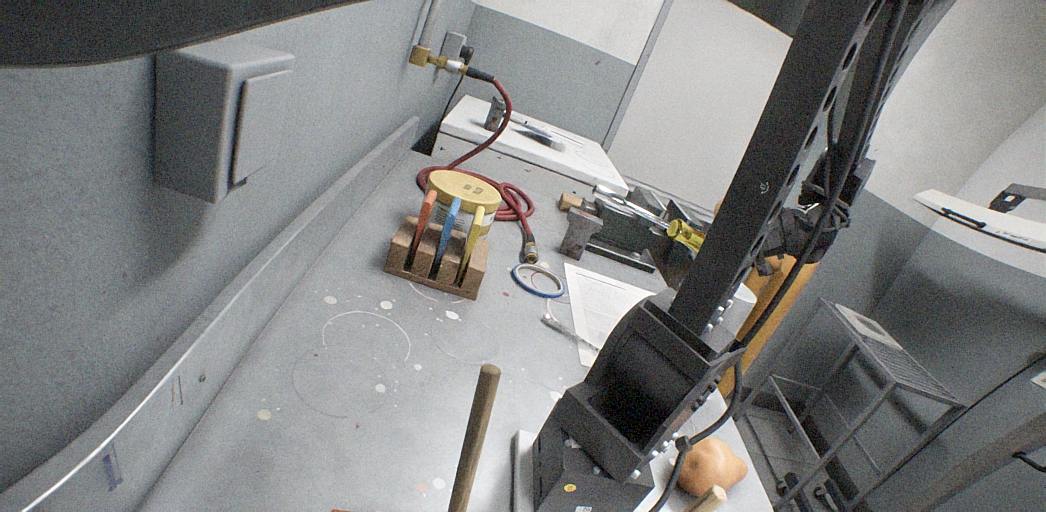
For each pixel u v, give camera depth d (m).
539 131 1.365
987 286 1.654
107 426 0.229
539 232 0.971
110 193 0.210
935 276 1.878
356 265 0.631
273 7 0.057
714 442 0.466
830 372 2.375
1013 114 1.699
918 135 1.743
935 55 1.585
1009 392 1.499
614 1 1.544
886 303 2.121
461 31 1.457
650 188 2.289
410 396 0.469
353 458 0.380
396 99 0.895
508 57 1.647
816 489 1.944
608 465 0.360
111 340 0.243
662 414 0.396
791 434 2.352
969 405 1.594
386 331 0.540
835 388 2.300
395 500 0.362
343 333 0.509
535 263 0.840
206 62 0.210
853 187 0.530
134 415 0.242
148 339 0.284
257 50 0.263
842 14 0.213
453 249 0.662
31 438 0.208
